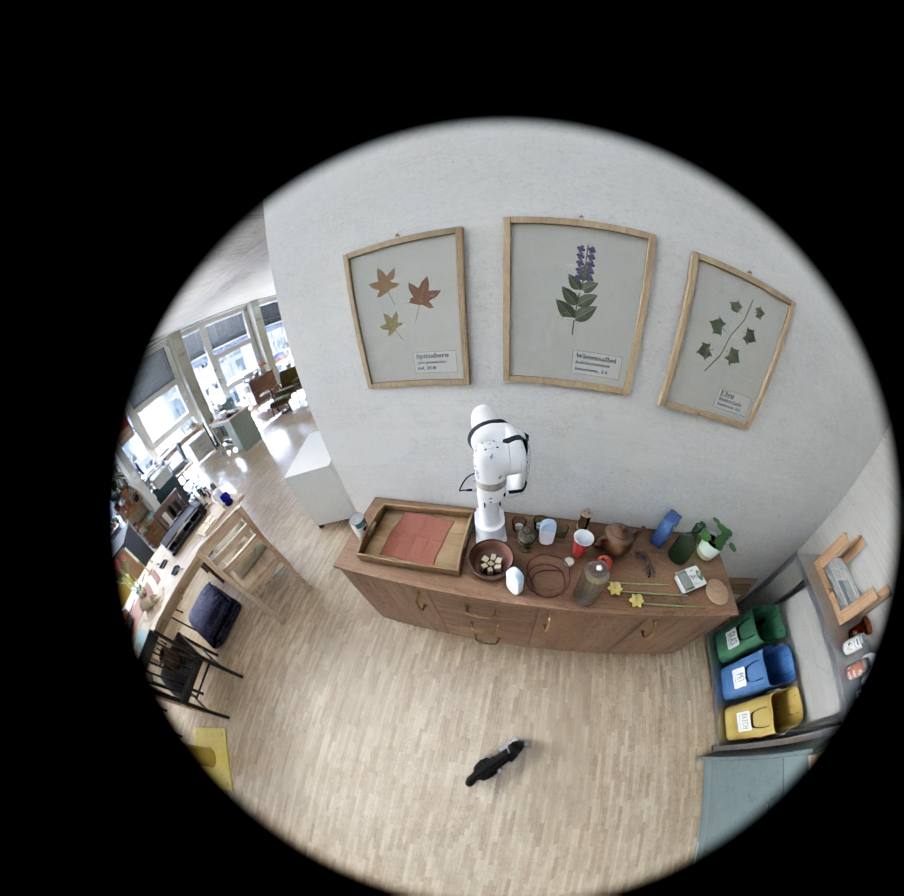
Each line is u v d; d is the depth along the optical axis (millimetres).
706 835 457
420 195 367
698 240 346
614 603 906
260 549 1393
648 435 833
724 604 856
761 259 298
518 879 514
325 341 716
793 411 580
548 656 1487
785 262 260
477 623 1176
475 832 739
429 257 509
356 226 419
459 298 592
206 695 913
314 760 894
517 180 332
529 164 290
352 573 1038
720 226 286
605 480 1011
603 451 919
